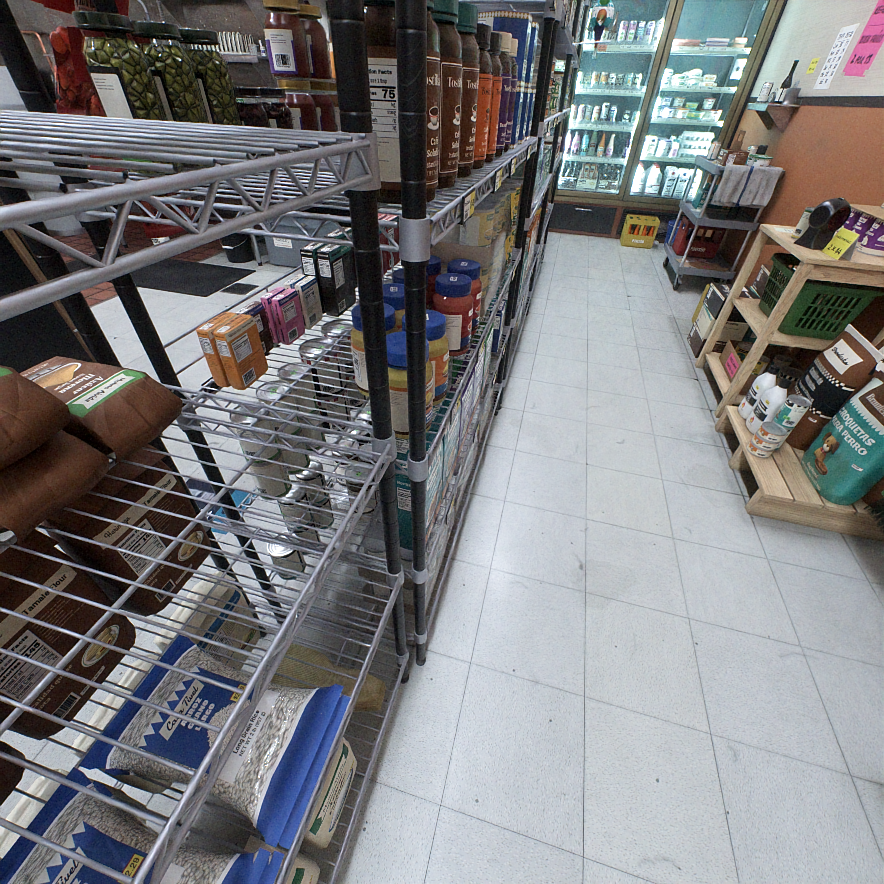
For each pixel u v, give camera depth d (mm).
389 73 372
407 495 742
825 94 2489
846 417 1412
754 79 3580
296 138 292
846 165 2165
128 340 2433
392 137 403
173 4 2949
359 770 938
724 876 829
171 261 3489
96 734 285
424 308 473
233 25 3000
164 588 665
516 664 1124
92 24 443
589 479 1678
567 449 1817
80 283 146
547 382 2236
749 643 1189
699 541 1460
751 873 833
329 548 409
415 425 576
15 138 239
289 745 471
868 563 1413
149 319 604
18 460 396
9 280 1315
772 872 835
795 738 1014
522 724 1017
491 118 696
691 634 1204
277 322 850
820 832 884
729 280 3318
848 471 1377
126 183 157
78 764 525
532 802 905
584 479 1677
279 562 1041
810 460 1538
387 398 500
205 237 193
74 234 3995
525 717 1029
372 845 845
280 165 234
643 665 1133
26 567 469
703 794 926
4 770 483
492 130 710
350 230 1054
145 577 381
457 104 479
